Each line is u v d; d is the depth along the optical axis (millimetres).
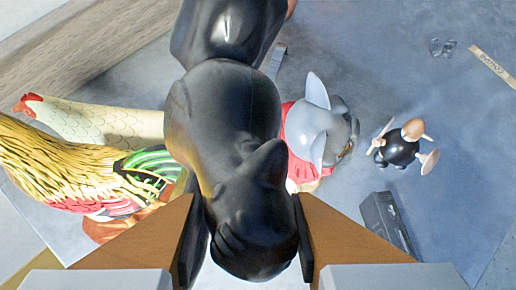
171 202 107
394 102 580
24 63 441
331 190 503
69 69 501
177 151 147
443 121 571
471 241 487
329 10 660
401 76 605
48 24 438
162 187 357
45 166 298
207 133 124
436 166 534
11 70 433
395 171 525
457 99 594
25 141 279
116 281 69
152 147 307
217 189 97
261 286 439
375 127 556
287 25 635
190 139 131
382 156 500
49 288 67
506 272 1290
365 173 519
